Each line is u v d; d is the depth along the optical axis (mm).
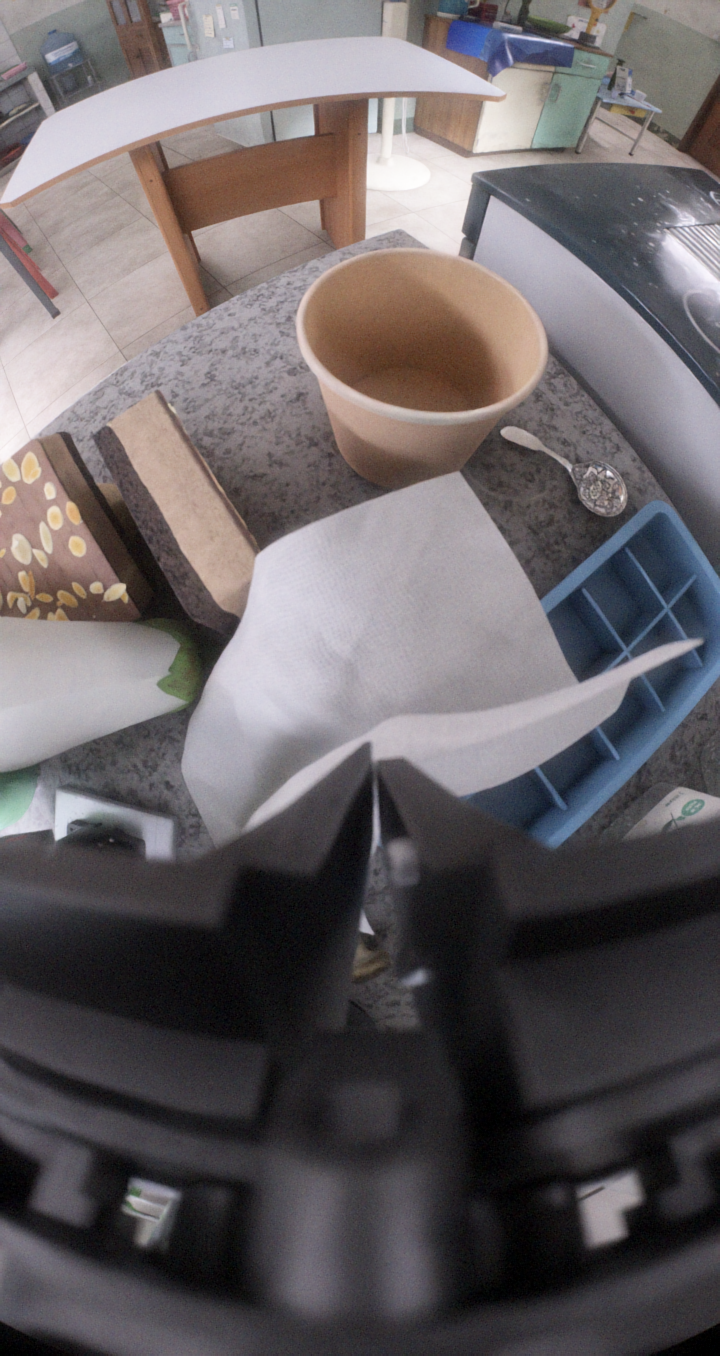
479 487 281
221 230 1199
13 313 1178
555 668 190
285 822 64
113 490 243
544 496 281
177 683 219
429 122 1145
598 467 279
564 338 297
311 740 209
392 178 1183
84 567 212
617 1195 90
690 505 300
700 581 254
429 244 1200
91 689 187
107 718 198
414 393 273
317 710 171
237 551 184
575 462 283
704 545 310
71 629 192
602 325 254
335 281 183
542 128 1062
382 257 181
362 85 407
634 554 277
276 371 284
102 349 1163
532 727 140
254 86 407
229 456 280
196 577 183
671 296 208
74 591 217
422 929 55
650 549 276
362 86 406
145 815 256
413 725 100
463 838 56
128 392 283
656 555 275
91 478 220
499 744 144
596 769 257
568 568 279
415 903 59
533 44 511
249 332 286
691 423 248
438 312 221
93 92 1137
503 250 269
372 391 273
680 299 208
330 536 162
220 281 1181
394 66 419
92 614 225
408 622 167
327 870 55
